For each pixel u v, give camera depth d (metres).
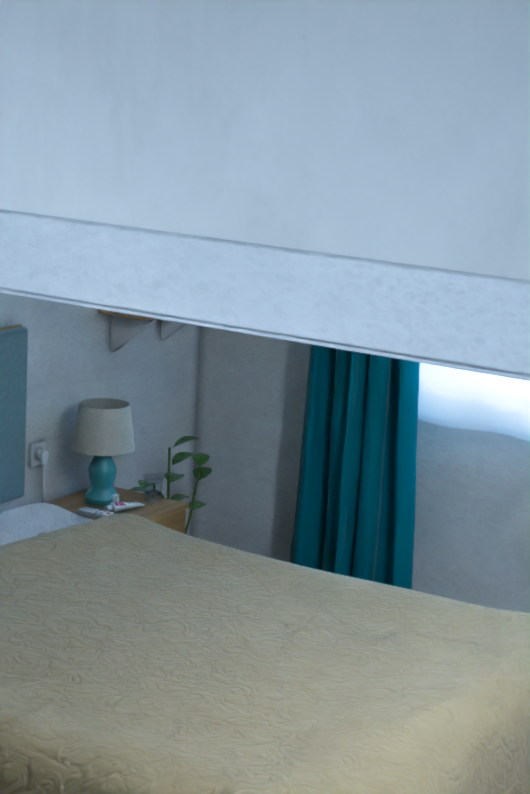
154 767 3.984
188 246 1.350
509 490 6.365
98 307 1.419
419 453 6.537
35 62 1.413
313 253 1.295
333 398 6.416
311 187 1.297
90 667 4.611
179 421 6.952
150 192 1.373
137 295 1.383
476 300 1.229
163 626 4.939
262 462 6.913
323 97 1.279
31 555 5.430
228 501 7.028
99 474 6.199
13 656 4.658
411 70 1.239
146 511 6.174
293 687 4.548
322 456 6.548
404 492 6.339
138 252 1.376
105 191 1.396
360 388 6.356
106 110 1.383
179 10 1.333
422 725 4.310
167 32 1.342
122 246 1.383
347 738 4.208
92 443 6.121
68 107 1.402
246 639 4.872
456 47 1.218
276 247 1.315
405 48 1.239
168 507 6.236
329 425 6.527
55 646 4.745
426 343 1.255
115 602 5.113
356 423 6.373
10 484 6.003
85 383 6.384
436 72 1.229
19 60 1.421
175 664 4.663
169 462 6.521
